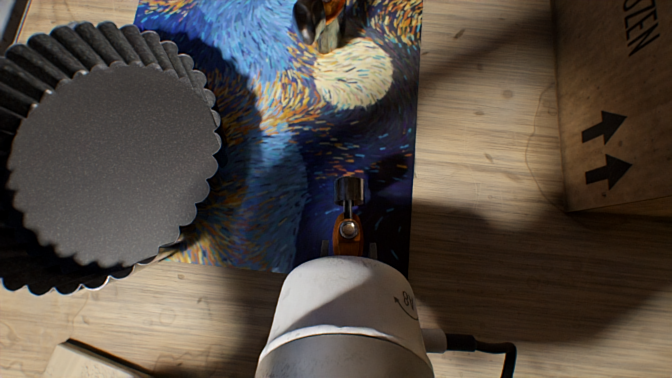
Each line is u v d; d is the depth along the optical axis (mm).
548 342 251
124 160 277
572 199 265
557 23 302
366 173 278
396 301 143
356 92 294
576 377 246
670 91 191
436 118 291
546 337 252
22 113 284
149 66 298
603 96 241
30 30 308
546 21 313
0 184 273
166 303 256
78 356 240
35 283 222
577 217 272
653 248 267
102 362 239
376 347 107
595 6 257
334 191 205
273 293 258
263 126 287
